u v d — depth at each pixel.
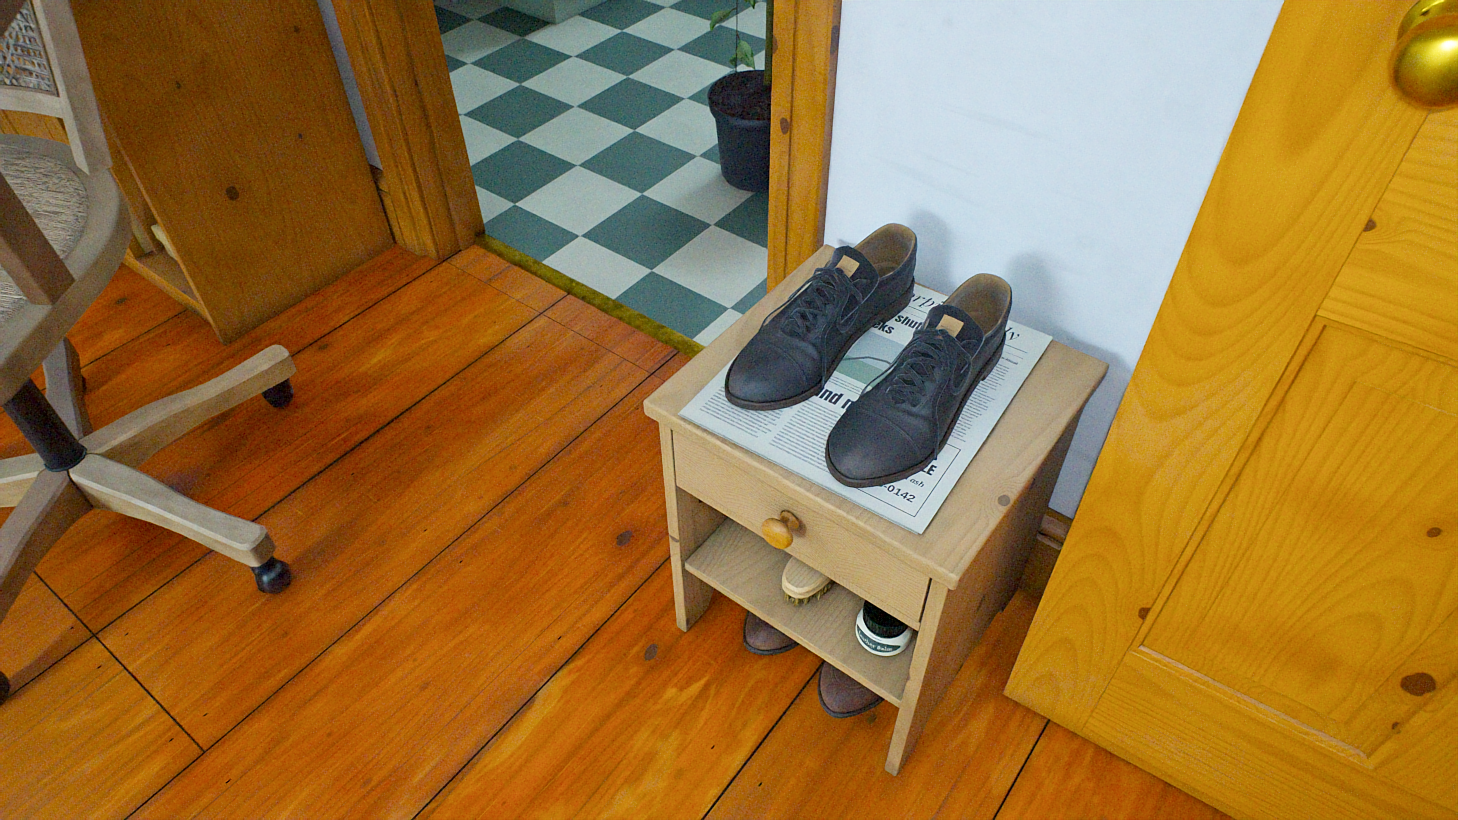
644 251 1.980
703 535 1.245
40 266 0.976
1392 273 0.674
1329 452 0.788
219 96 1.572
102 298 1.888
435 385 1.704
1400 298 0.681
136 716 1.264
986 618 1.237
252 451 1.596
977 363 0.985
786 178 1.223
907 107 1.062
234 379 1.547
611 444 1.600
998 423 0.995
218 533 1.329
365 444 1.605
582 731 1.244
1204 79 0.853
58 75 1.115
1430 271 0.659
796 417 0.997
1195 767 1.132
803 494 0.935
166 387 1.707
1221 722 1.059
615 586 1.401
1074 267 1.048
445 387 1.701
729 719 1.254
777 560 1.231
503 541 1.460
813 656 1.317
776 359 0.998
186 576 1.421
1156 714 1.113
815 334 1.014
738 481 1.019
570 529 1.475
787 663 1.310
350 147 1.813
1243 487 0.863
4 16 0.897
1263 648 0.960
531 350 1.768
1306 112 0.642
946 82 1.014
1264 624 0.940
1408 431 0.739
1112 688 1.130
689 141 2.289
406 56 1.688
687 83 2.496
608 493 1.525
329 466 1.576
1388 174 0.637
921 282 1.198
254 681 1.299
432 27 1.705
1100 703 1.160
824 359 1.007
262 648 1.335
